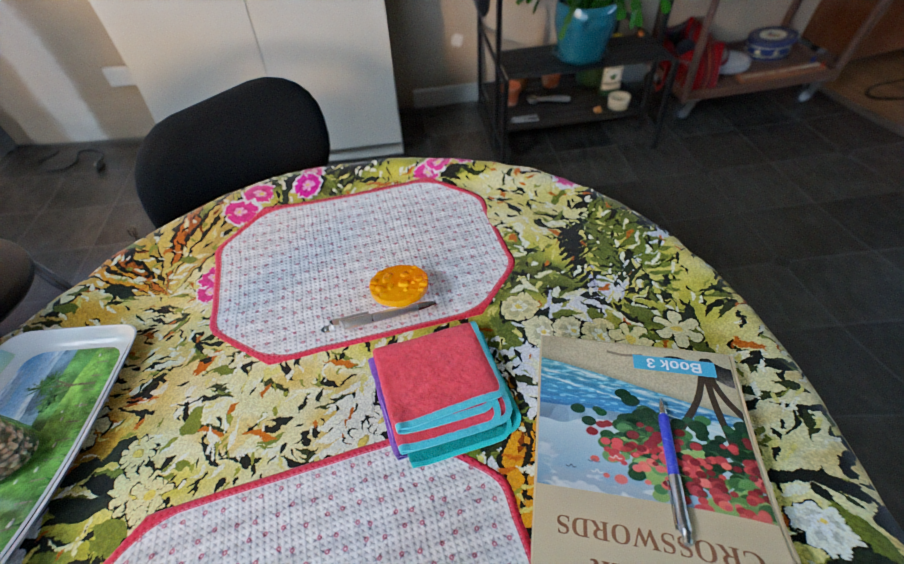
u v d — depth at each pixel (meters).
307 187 0.904
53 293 1.855
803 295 1.646
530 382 0.613
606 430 0.540
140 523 0.531
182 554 0.507
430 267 0.757
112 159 2.454
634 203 2.008
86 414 0.619
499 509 0.515
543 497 0.497
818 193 1.979
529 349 0.646
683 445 0.525
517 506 0.516
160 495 0.549
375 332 0.679
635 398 0.564
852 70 2.569
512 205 0.842
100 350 0.683
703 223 1.905
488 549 0.491
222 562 0.499
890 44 2.413
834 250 1.772
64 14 2.219
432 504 0.523
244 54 1.933
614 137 2.336
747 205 1.959
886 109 2.317
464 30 2.418
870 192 1.962
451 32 2.417
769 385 0.584
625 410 0.555
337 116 2.142
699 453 0.519
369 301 0.718
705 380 0.575
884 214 1.877
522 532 0.500
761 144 2.224
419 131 2.480
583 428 0.543
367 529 0.510
